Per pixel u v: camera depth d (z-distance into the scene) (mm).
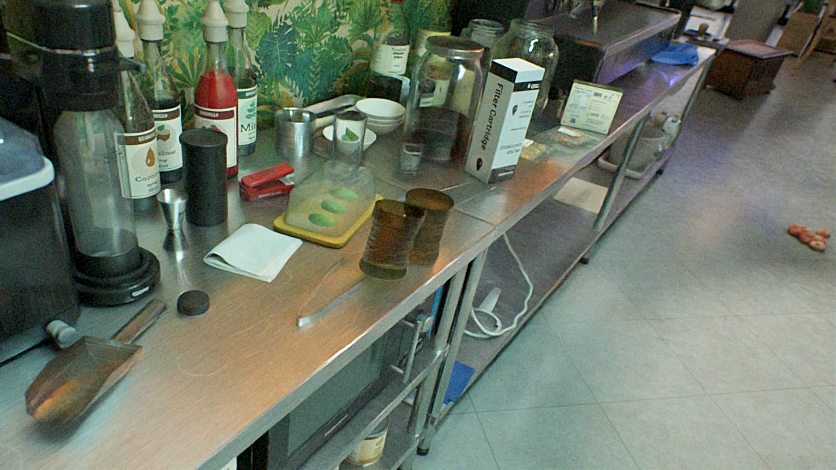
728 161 3974
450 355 1458
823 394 2140
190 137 980
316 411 1009
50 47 654
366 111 1502
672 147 3526
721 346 2296
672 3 3082
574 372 2065
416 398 1449
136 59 1095
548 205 2693
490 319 1955
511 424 1833
